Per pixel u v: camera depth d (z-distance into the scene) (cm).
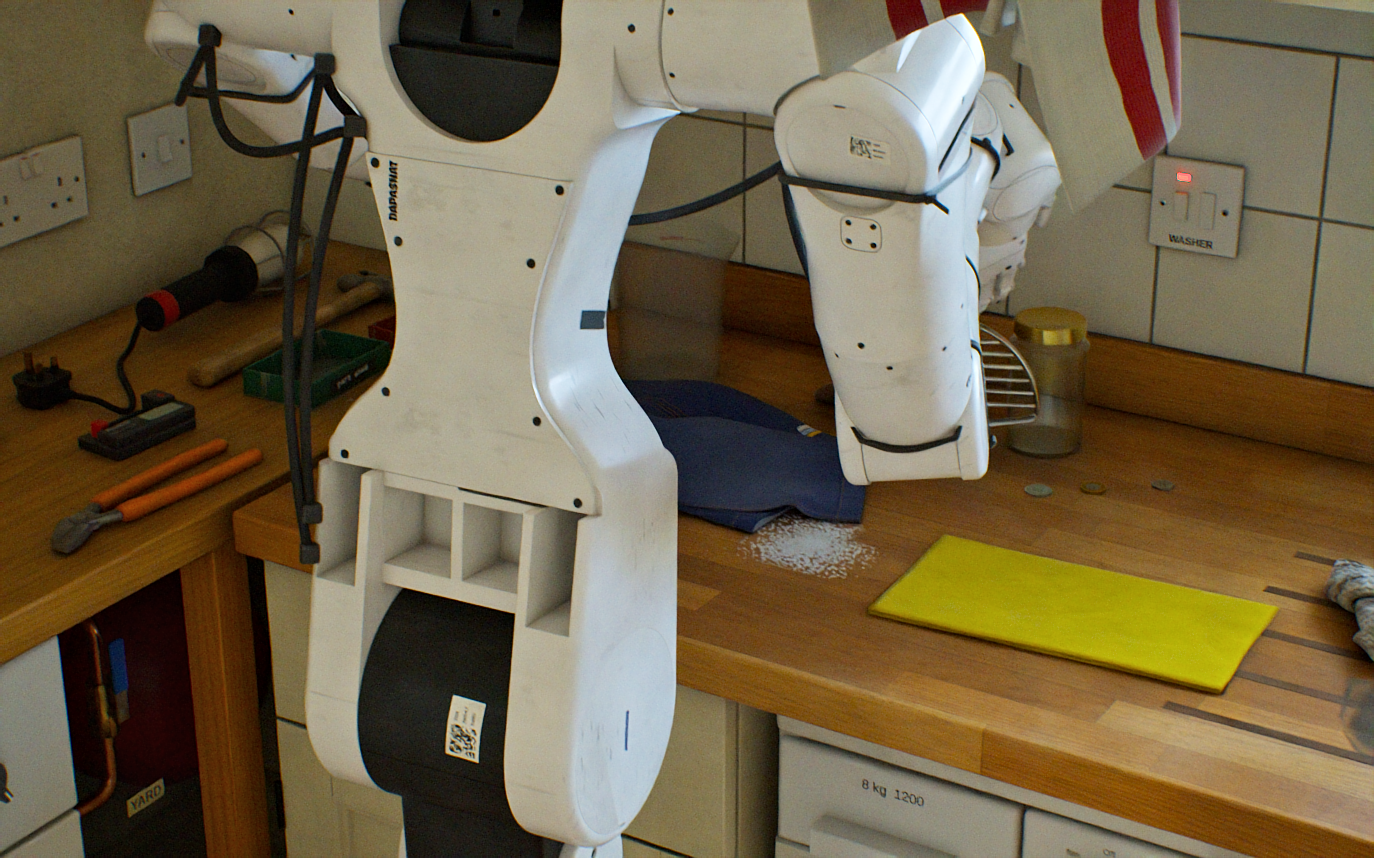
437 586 150.2
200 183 264.8
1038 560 200.3
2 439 225.2
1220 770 169.9
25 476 217.3
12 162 239.1
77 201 247.9
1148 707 178.1
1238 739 173.8
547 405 143.9
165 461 220.4
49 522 208.3
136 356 244.9
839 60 72.3
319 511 150.2
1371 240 212.6
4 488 214.9
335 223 278.9
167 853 309.7
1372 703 178.6
